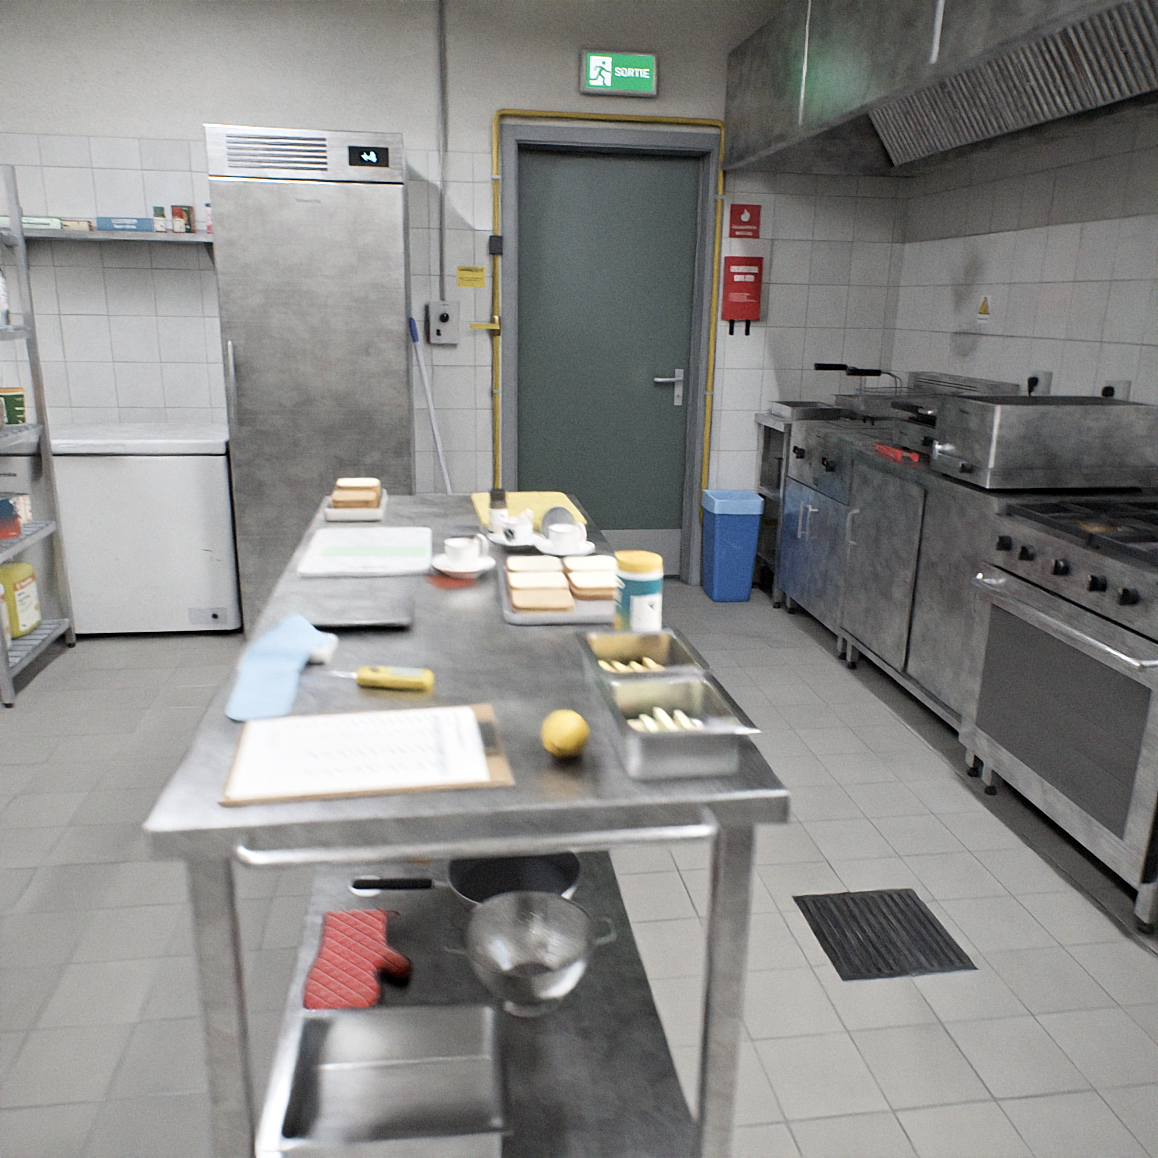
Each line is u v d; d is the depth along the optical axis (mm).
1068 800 2453
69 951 2173
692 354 4895
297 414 3797
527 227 4644
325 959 1763
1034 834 2740
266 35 4135
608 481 5041
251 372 3730
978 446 2870
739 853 1150
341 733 1234
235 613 4155
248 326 3683
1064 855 2637
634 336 4857
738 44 4412
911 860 2598
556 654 1536
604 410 4937
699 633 4360
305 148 3549
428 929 1897
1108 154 3318
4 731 3251
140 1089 1800
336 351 3754
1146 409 2835
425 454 4709
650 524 5138
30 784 2905
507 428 4727
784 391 4879
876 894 2443
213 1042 1118
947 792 2969
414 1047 1557
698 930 2290
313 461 3855
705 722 1273
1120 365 3281
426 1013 1542
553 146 4470
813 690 3739
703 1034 1248
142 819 2724
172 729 3292
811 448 4224
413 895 2004
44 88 4072
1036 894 2458
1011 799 2934
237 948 1115
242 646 4084
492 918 1782
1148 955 2233
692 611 4672
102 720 3350
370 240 3662
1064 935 2299
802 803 2885
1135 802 2216
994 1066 1896
